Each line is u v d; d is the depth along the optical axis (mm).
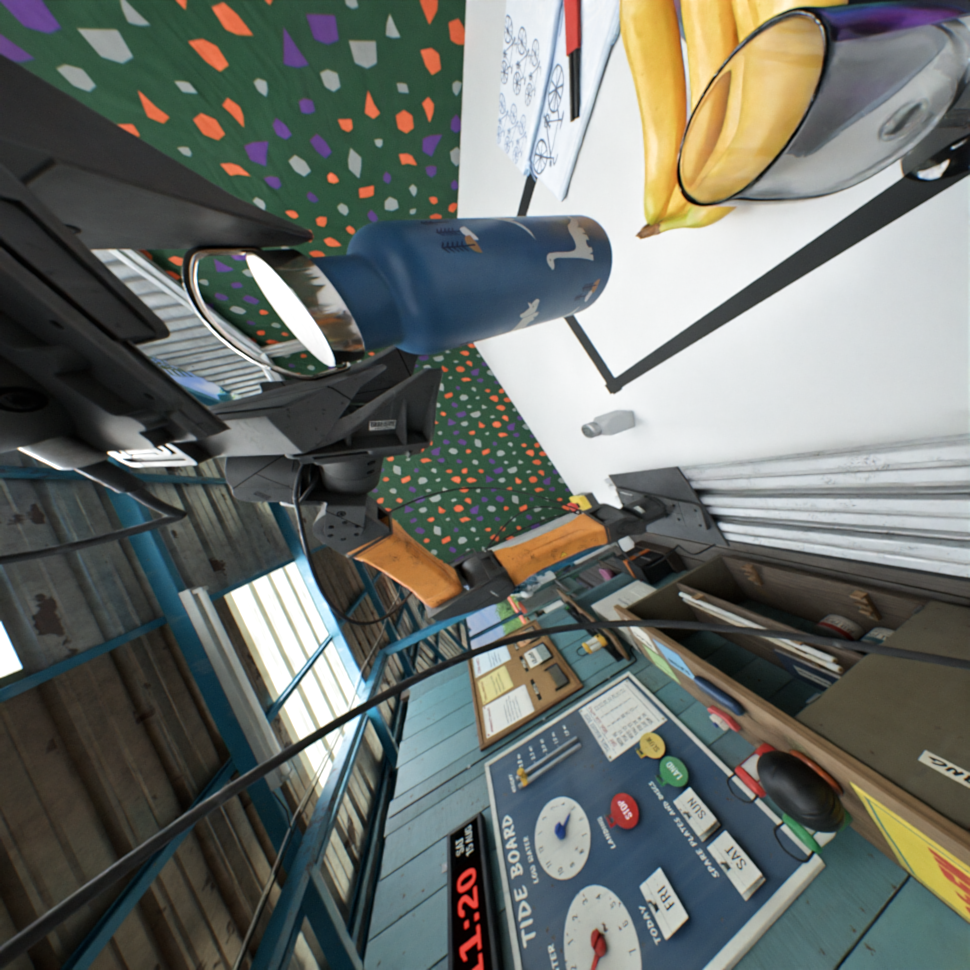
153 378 68
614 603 1816
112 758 924
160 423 75
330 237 589
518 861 880
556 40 302
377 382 218
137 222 80
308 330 119
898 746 621
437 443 915
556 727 1259
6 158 54
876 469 259
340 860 1520
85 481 1192
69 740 870
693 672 1036
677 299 350
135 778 953
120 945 787
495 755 1248
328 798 1393
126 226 81
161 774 1017
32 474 1011
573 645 1750
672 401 439
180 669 1237
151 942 853
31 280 53
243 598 1685
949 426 231
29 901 696
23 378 64
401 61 393
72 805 814
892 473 247
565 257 158
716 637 1434
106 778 894
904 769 586
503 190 488
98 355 62
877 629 1076
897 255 207
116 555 1179
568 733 1214
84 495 1167
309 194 503
